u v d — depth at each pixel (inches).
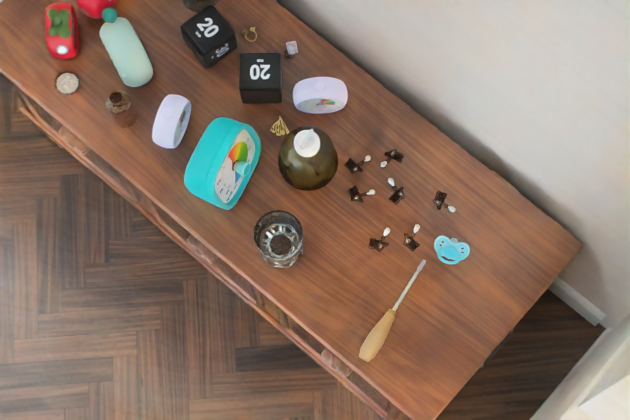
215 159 85.33
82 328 107.78
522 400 105.51
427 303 87.92
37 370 106.96
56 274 109.00
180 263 109.02
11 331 107.84
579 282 101.90
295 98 89.32
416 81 91.22
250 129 87.36
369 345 86.16
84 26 93.61
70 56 91.40
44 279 108.91
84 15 93.82
